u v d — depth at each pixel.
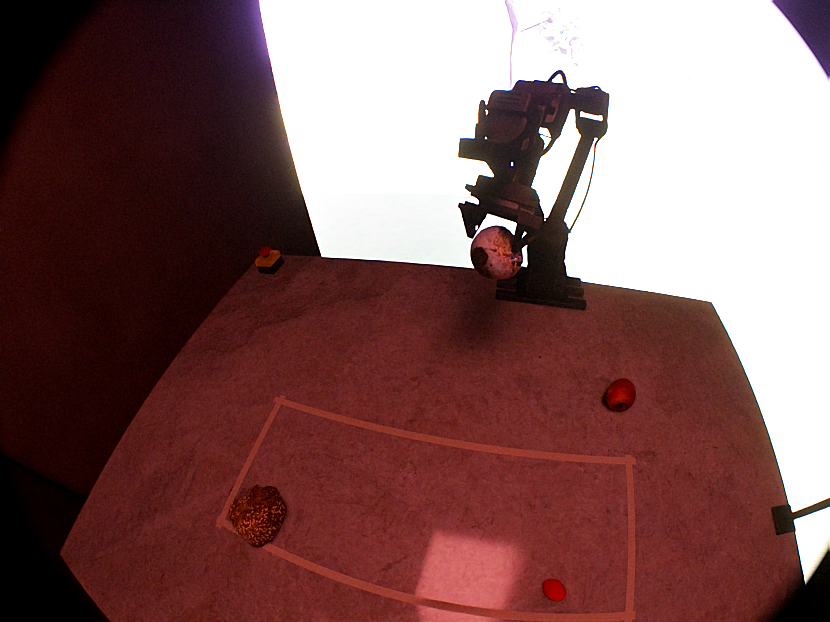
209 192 1.380
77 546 0.308
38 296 0.585
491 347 0.696
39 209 0.538
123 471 0.465
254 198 1.742
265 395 0.632
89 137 0.654
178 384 0.654
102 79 0.607
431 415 0.586
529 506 0.443
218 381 0.661
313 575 0.372
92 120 0.640
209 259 1.478
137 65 0.724
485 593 0.347
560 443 0.518
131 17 0.583
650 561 0.332
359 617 0.325
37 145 0.463
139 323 1.076
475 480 0.487
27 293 0.540
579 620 0.292
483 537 0.414
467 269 0.906
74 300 0.741
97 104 0.633
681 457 0.449
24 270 0.520
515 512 0.439
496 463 0.506
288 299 0.865
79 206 0.699
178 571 0.338
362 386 0.643
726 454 0.425
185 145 1.140
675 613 0.255
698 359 0.604
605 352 0.656
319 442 0.552
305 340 0.746
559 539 0.394
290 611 0.323
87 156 0.673
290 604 0.332
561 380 0.617
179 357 0.722
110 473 0.454
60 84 0.457
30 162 0.458
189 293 1.370
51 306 0.642
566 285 0.831
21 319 0.522
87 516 0.365
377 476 0.502
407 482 0.492
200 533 0.400
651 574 0.315
